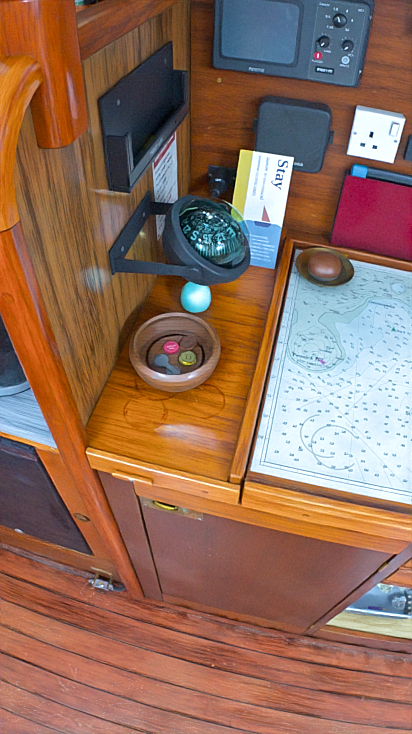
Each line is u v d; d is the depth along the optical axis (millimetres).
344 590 863
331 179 889
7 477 897
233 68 746
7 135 334
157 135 634
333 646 1259
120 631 1281
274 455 650
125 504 781
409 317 833
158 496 696
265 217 881
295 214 969
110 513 826
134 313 797
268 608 1101
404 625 1188
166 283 875
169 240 628
